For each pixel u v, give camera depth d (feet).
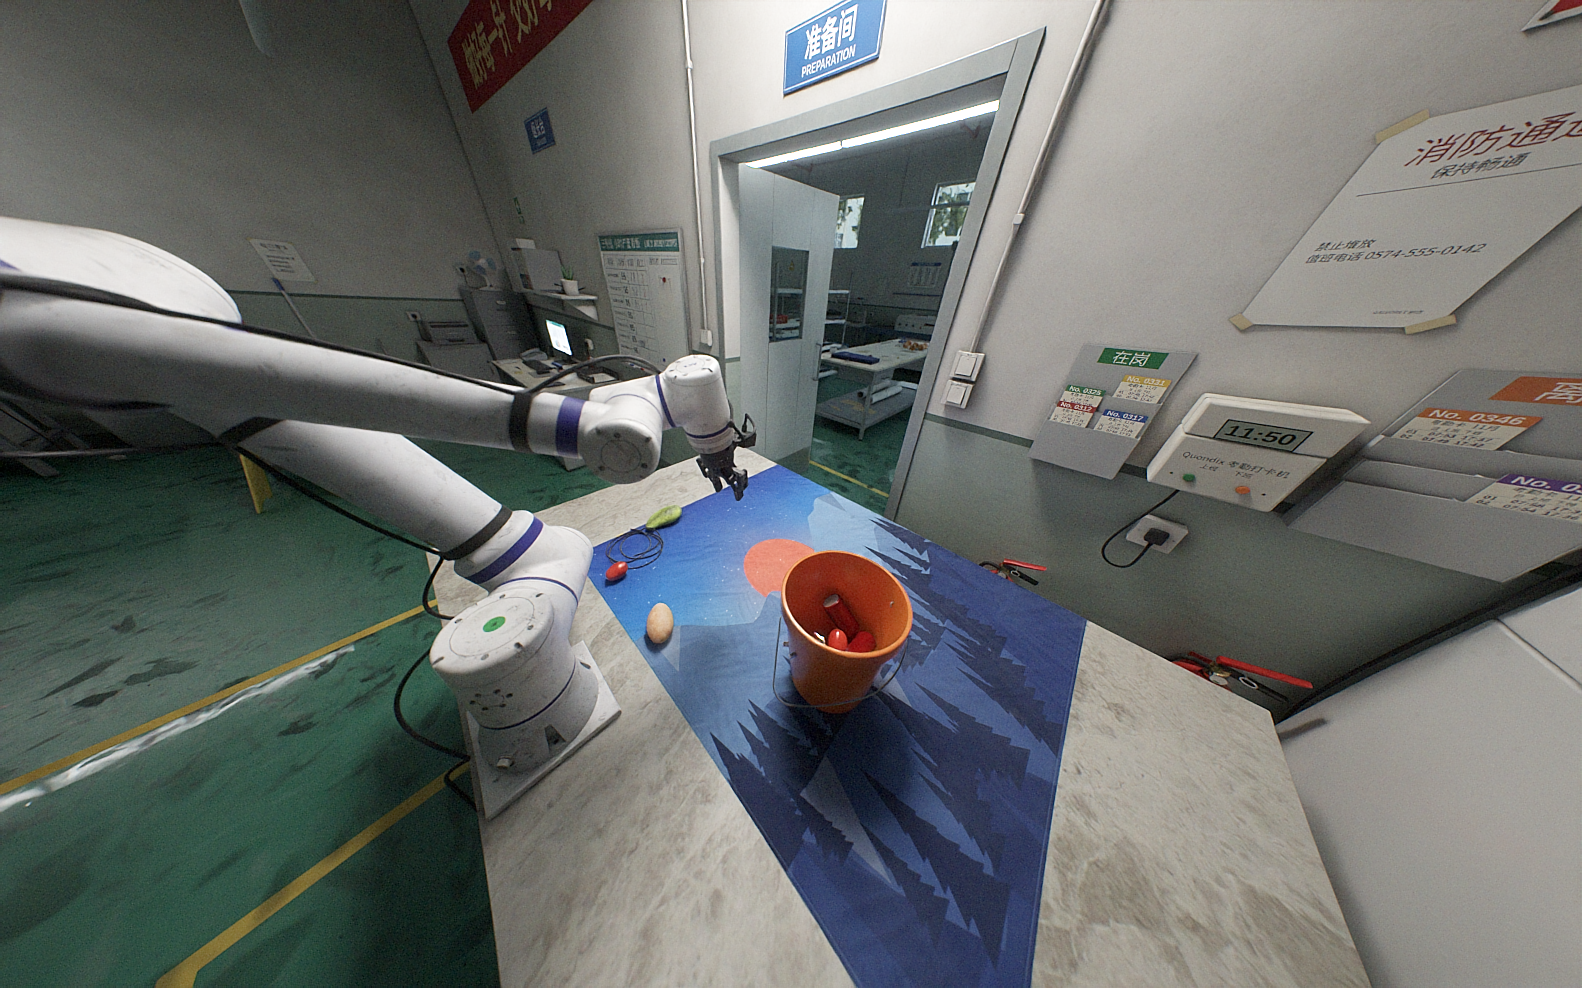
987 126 18.515
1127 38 2.622
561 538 2.507
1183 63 2.515
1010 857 1.918
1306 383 2.603
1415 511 2.442
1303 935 1.836
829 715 2.439
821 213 7.285
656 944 1.631
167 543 7.258
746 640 2.900
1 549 7.088
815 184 25.530
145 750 4.458
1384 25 2.150
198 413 1.500
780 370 8.210
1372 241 2.313
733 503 4.638
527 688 1.888
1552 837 1.976
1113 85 2.710
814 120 4.149
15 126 8.617
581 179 8.066
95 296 1.055
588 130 7.241
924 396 4.359
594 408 1.552
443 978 3.116
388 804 3.978
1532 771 2.096
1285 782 2.336
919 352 15.042
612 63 6.125
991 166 3.248
